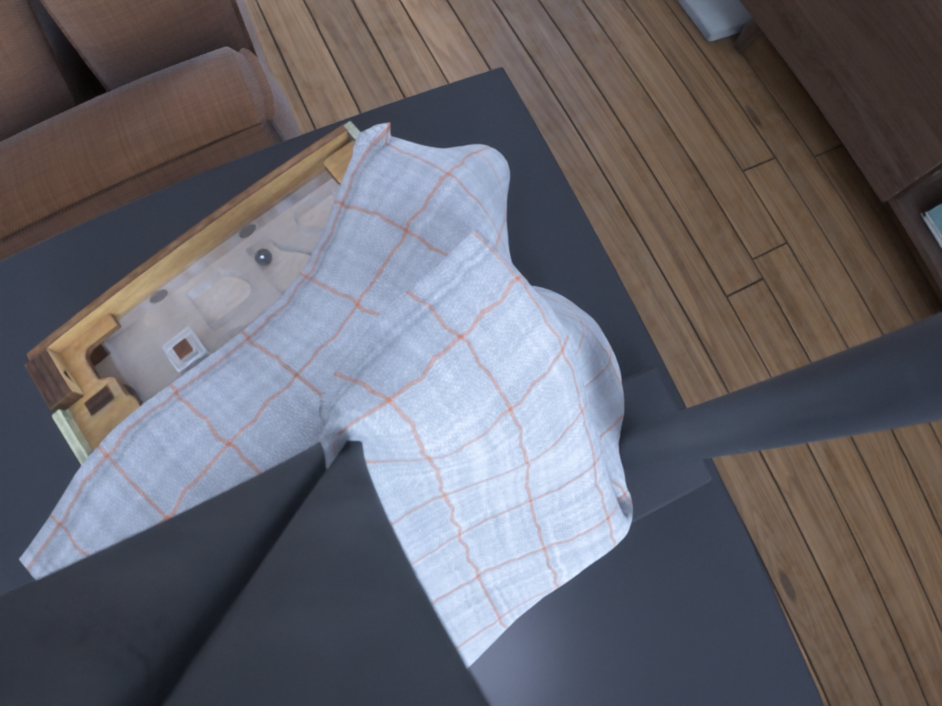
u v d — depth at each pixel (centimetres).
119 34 43.4
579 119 119.4
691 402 106.4
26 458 25.4
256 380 17.3
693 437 17.7
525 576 22.8
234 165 29.6
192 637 6.6
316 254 19.3
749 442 14.9
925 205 102.8
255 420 16.6
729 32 126.3
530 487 20.3
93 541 16.1
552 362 17.9
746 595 26.1
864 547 101.8
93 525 16.2
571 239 29.8
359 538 8.8
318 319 17.9
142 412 17.0
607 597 25.8
